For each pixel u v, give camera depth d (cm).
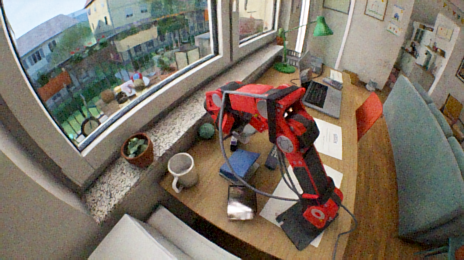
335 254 31.5
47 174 21.5
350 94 91.3
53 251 16.7
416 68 200.5
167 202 62.9
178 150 58.3
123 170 41.1
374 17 168.8
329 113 73.8
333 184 30.8
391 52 185.9
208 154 59.4
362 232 87.1
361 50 224.5
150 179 49.1
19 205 10.5
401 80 131.2
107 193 35.2
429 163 62.6
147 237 31.5
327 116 74.4
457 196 25.8
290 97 26.1
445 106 141.8
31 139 17.7
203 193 48.5
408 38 379.0
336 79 104.8
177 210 73.3
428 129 72.2
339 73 113.7
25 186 12.6
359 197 109.5
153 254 28.5
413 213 61.2
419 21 271.8
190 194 48.1
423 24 256.0
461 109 100.8
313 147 31.0
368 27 188.8
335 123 70.7
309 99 81.9
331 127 68.6
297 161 29.9
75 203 26.5
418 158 78.4
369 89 242.4
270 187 49.7
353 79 250.9
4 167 8.2
